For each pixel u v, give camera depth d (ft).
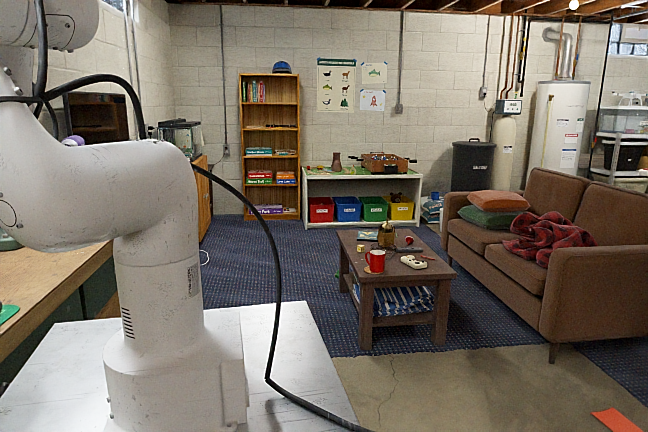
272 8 14.446
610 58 16.290
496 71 15.895
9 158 0.919
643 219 7.040
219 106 15.066
